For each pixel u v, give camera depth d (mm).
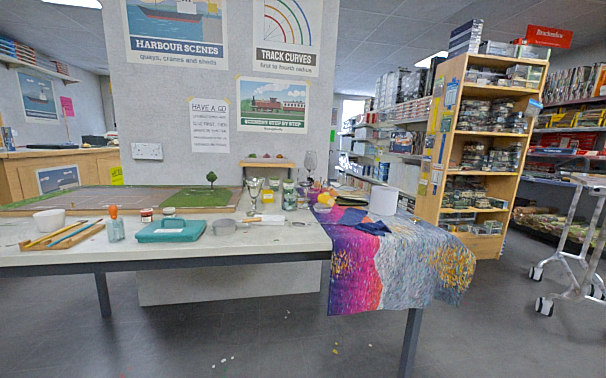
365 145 3552
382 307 676
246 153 1245
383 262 639
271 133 1245
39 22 2591
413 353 802
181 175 1212
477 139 2067
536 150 2740
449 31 2445
